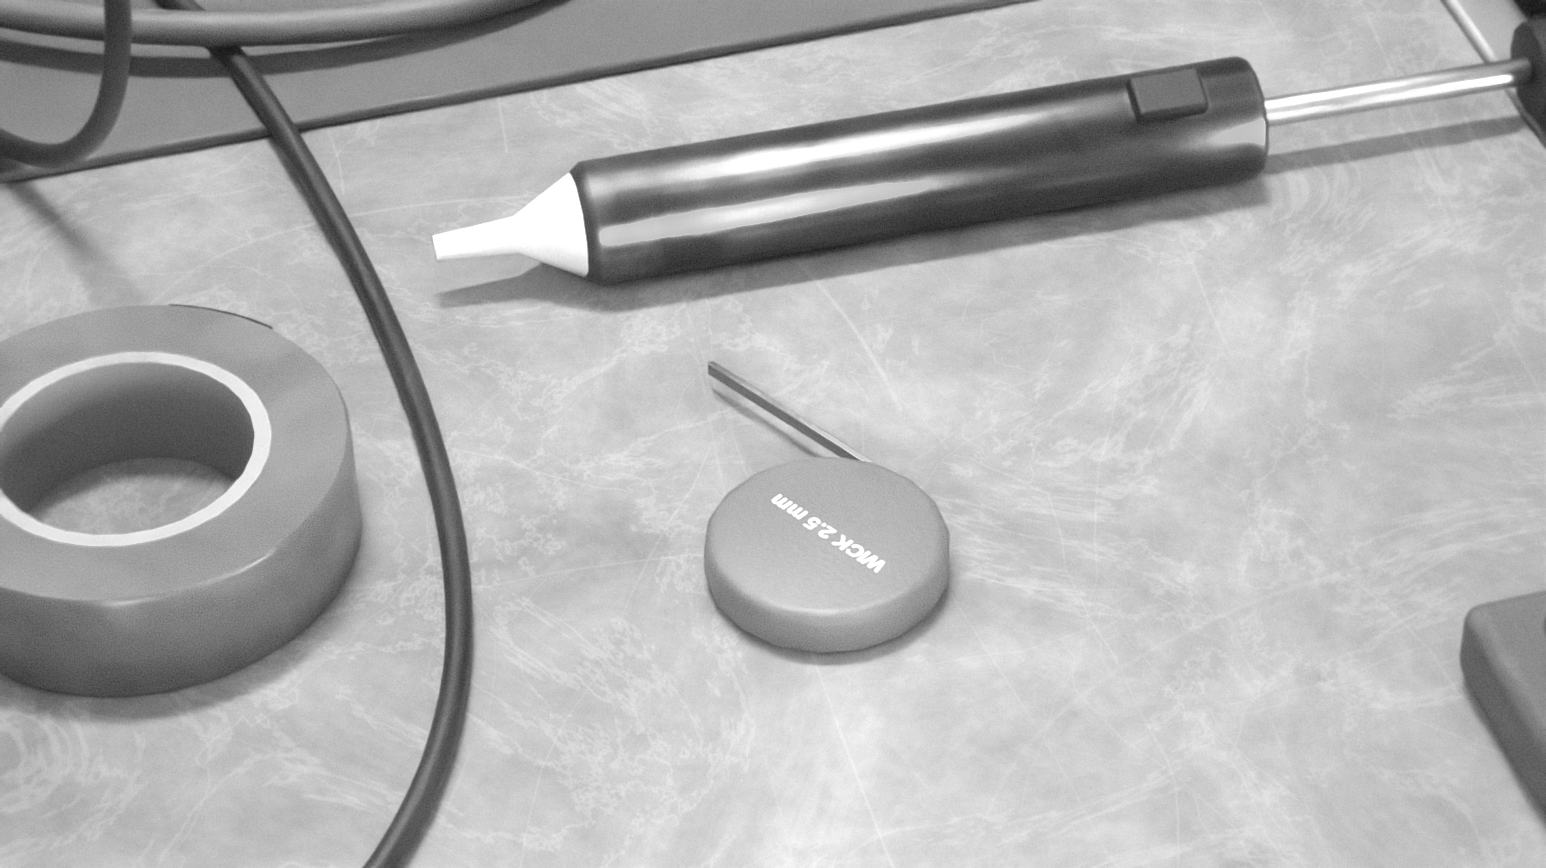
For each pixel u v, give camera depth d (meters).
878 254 0.646
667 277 0.643
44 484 0.606
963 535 0.595
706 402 0.620
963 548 0.593
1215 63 0.651
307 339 0.633
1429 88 0.658
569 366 0.627
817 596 0.575
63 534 0.572
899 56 0.686
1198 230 0.649
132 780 0.562
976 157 0.639
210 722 0.570
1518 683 0.550
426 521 0.601
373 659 0.579
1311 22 0.691
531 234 0.633
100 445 0.609
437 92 0.678
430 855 0.549
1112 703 0.568
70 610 0.562
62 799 0.559
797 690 0.572
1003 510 0.599
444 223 0.655
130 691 0.573
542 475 0.608
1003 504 0.600
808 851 0.548
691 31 0.689
